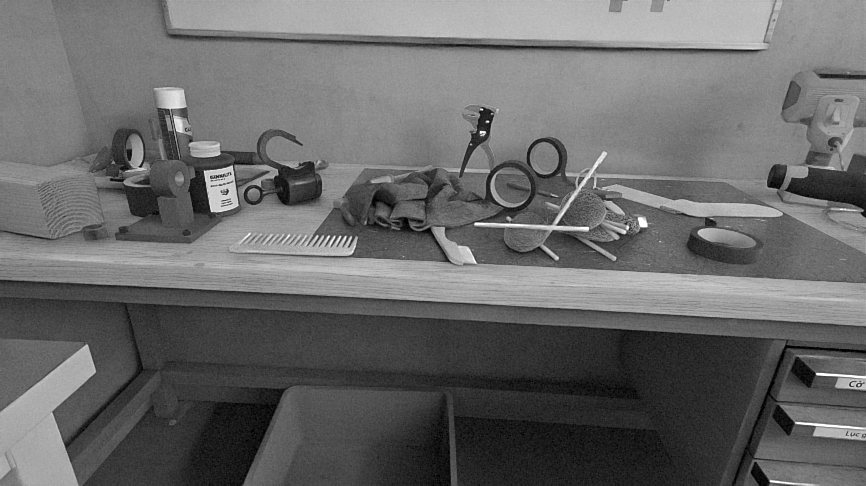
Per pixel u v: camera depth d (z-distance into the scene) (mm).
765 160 1161
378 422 1403
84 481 1292
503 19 1057
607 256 704
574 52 1091
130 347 1441
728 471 799
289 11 1078
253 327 1454
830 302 613
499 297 641
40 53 1096
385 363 1478
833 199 703
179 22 1103
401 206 813
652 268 677
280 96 1171
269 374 1420
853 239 805
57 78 1142
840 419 695
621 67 1097
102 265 659
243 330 1461
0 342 482
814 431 688
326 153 1221
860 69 1072
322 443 1423
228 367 1446
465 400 1516
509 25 1061
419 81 1137
